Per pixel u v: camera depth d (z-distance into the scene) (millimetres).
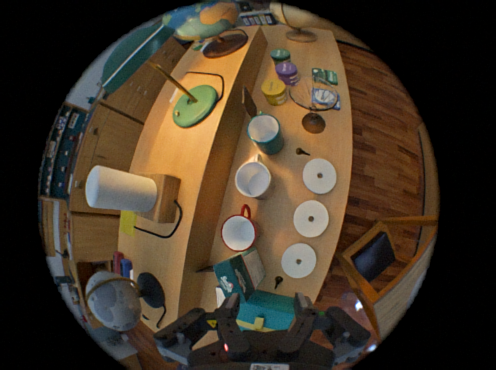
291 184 436
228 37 395
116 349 1521
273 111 471
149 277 402
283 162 449
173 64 1748
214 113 391
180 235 390
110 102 1195
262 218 456
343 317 79
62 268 1121
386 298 256
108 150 1445
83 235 1206
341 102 391
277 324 313
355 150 1038
